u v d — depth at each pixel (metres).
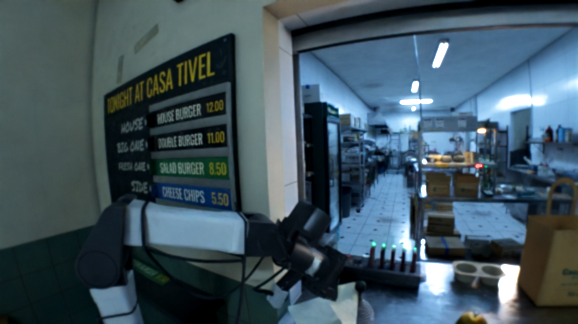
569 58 2.111
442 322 0.477
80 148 0.965
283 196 0.585
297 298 0.663
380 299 0.661
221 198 0.561
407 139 11.445
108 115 0.856
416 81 5.358
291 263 0.389
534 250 0.520
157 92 0.659
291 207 0.625
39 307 0.727
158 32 0.670
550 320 0.377
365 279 0.771
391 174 9.639
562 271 0.432
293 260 0.387
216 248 0.332
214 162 0.559
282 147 0.579
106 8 0.884
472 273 0.648
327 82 4.574
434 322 0.484
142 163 0.737
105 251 0.246
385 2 0.458
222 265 0.624
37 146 0.778
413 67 4.396
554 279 0.442
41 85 0.773
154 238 0.292
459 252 1.988
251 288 0.584
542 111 2.929
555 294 0.440
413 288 0.686
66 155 0.902
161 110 0.647
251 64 0.510
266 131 0.513
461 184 1.876
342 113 5.611
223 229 0.334
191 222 0.315
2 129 0.644
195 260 0.305
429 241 2.240
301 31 0.631
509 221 3.177
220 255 0.622
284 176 0.589
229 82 0.515
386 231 3.496
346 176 5.963
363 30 0.551
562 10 0.324
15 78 0.671
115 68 0.838
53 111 0.834
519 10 0.371
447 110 10.340
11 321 0.614
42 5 0.713
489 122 1.779
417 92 6.793
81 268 0.232
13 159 0.688
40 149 0.791
